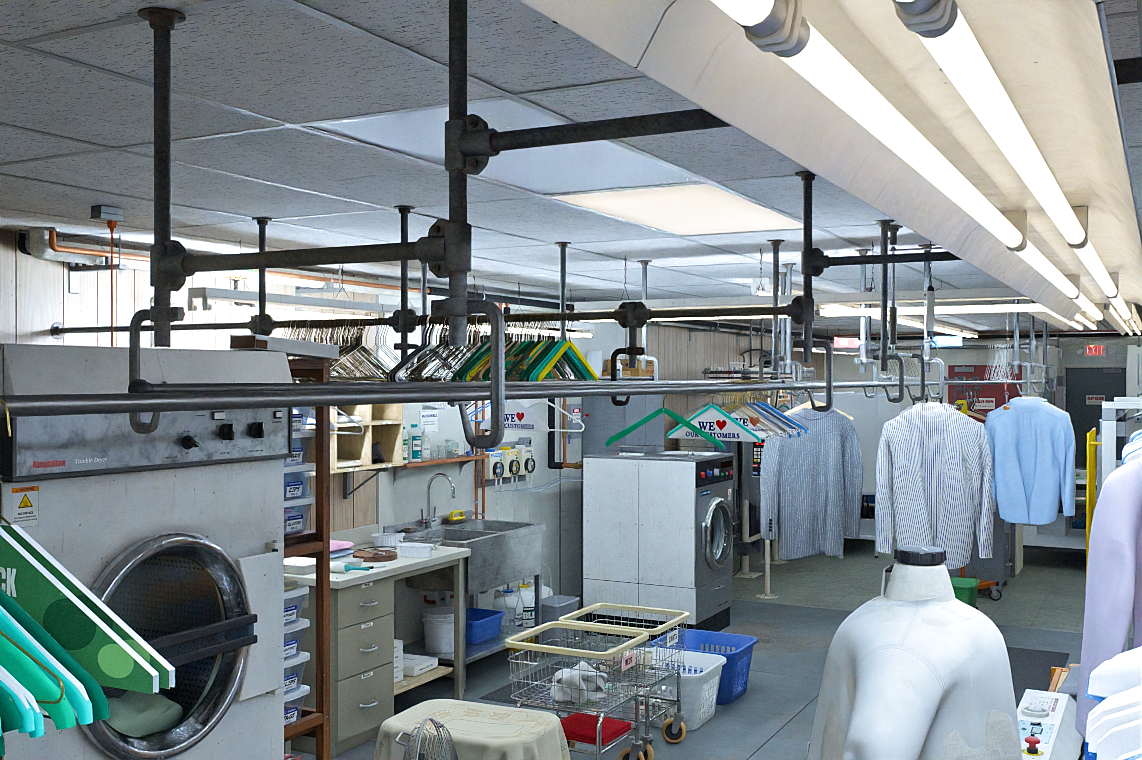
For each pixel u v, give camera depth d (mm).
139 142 2943
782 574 10775
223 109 2574
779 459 5681
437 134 2854
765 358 5032
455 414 7631
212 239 5014
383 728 4771
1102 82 787
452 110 1612
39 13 1898
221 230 4706
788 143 977
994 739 1949
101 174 3402
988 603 9397
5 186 3620
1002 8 785
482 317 3873
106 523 2987
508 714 4969
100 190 3705
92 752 2951
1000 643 2025
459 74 1610
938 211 1537
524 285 7497
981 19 809
